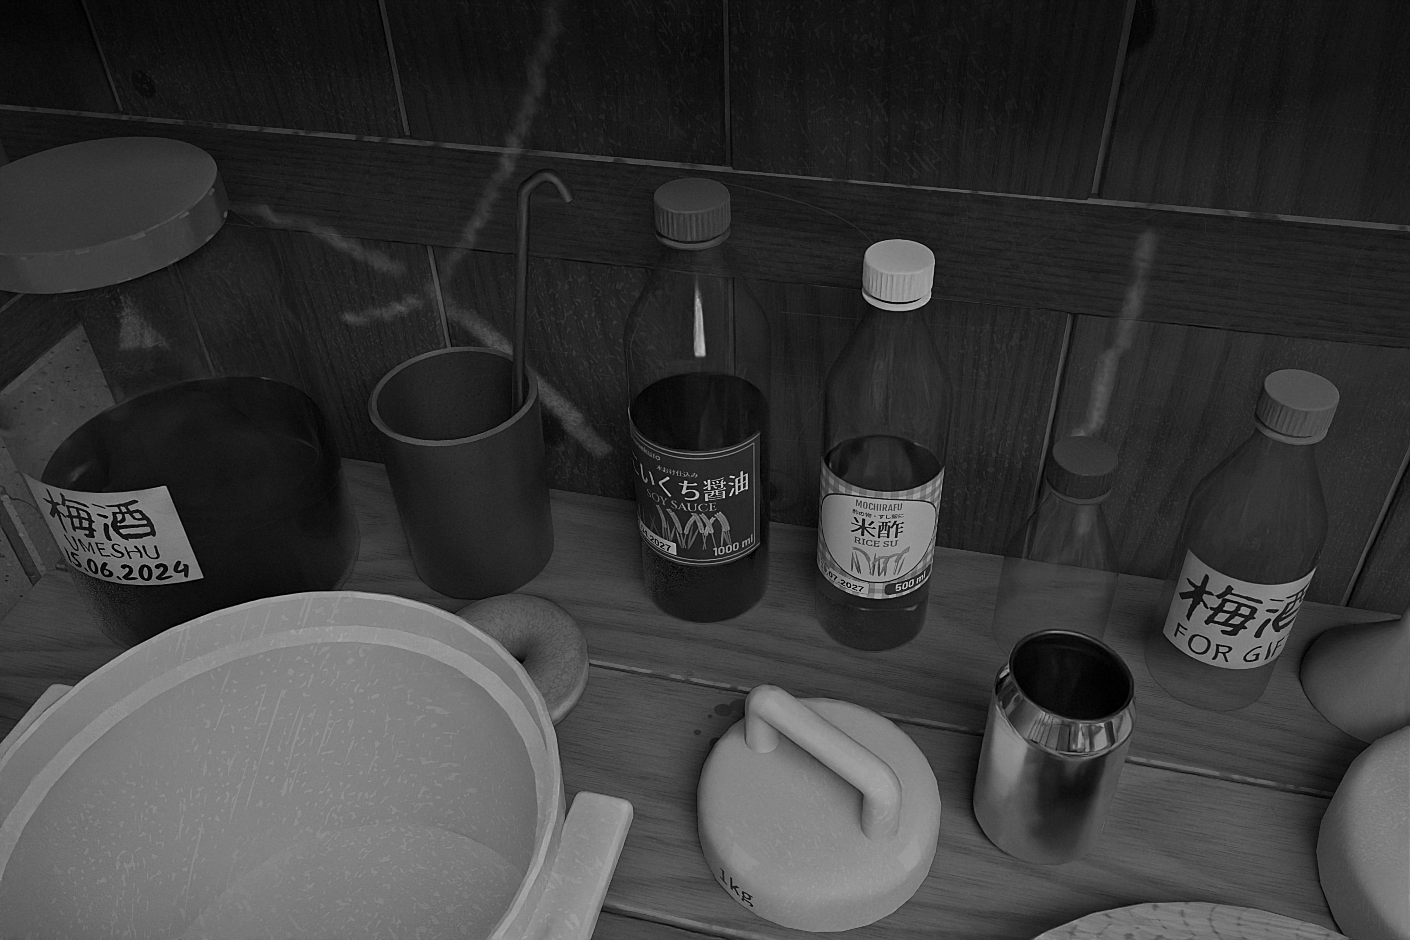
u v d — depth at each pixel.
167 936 0.577
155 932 0.569
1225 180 0.607
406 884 0.605
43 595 0.783
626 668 0.723
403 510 0.734
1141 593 0.755
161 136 0.753
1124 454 0.724
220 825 0.586
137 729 0.527
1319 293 0.629
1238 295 0.640
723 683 0.710
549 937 0.427
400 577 0.787
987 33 0.590
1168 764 0.657
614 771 0.663
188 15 0.697
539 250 0.735
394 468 0.709
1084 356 0.689
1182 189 0.615
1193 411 0.694
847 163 0.651
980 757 0.608
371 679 0.564
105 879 0.531
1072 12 0.574
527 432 0.710
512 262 0.749
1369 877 0.554
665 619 0.751
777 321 0.725
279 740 0.580
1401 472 0.691
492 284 0.764
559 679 0.668
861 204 0.662
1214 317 0.652
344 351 0.832
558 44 0.651
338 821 0.626
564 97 0.670
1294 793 0.640
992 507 0.773
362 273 0.784
